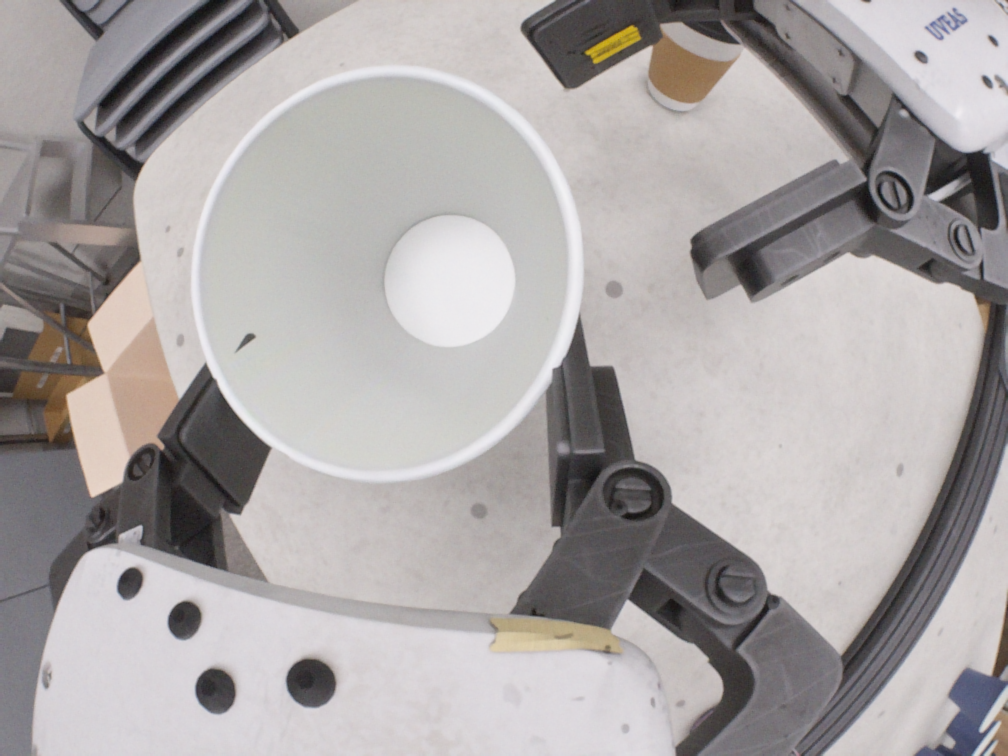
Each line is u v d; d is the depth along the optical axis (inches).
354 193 4.63
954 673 7.83
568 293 2.84
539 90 10.22
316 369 4.42
